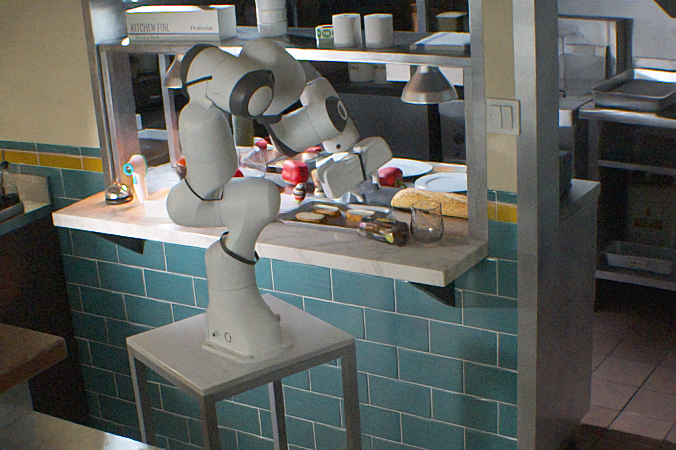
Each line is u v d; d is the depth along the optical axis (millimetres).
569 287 3355
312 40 3050
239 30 3313
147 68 5554
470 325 3014
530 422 3034
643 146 4650
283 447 3122
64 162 3595
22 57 3504
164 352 2663
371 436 3369
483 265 2915
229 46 3065
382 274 2801
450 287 2969
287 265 3269
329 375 3356
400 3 7102
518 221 2804
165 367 2606
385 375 3241
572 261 3337
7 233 3557
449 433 3203
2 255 3559
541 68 2633
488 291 2940
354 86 4904
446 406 3169
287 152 2666
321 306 3265
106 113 3424
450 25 5402
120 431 3995
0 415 2263
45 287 3749
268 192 2508
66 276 3814
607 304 4889
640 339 4557
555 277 2949
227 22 3173
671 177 5025
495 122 2708
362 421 3360
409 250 2847
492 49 2645
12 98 3606
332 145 2741
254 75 2253
